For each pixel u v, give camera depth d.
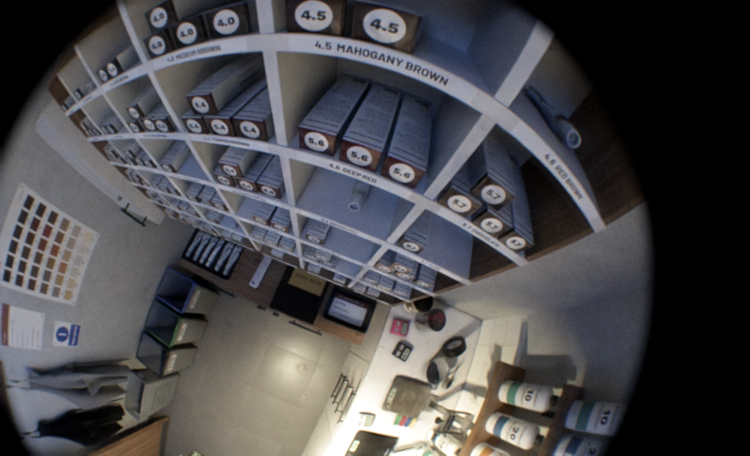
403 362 0.882
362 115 0.179
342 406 1.097
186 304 1.325
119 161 0.353
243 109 0.180
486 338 0.840
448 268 0.309
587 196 0.059
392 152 0.166
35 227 0.286
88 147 0.282
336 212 0.326
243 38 0.082
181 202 0.582
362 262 0.442
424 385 0.837
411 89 0.196
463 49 0.101
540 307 0.506
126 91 0.157
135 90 0.172
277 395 1.660
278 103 0.148
